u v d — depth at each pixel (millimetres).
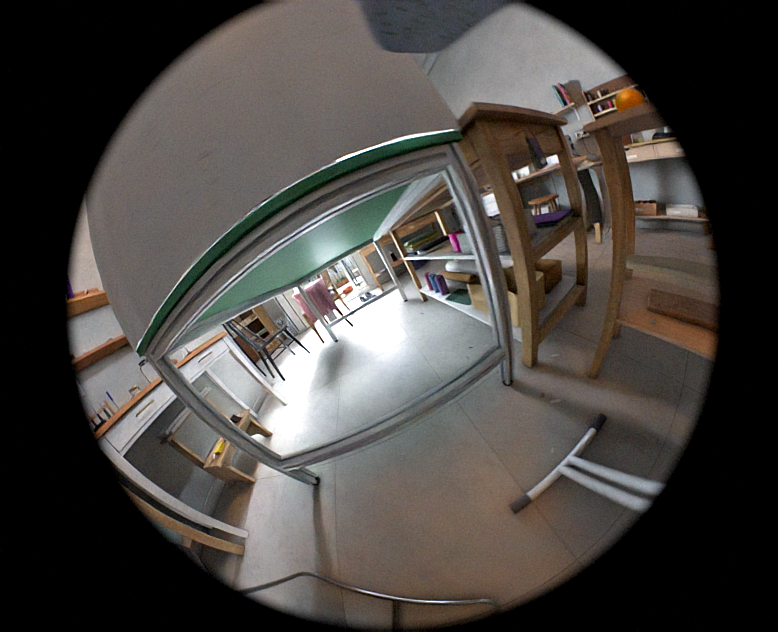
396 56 137
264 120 139
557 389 370
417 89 174
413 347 1002
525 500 175
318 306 1660
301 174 189
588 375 323
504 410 429
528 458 268
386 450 492
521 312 438
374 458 476
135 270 115
